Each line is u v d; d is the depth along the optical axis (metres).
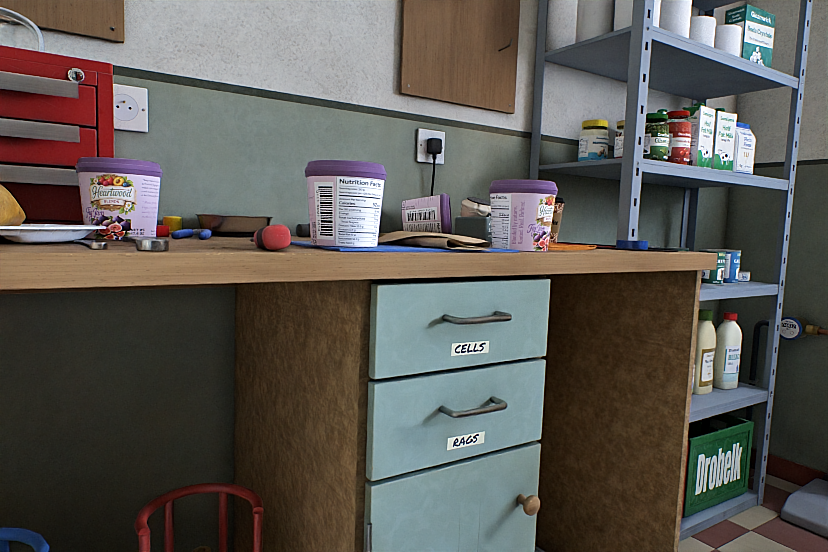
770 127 2.160
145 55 1.103
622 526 1.342
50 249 0.571
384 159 1.414
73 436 1.100
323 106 1.312
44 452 1.076
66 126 0.826
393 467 0.776
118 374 1.133
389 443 0.768
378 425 0.755
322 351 0.853
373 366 0.746
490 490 0.881
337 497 0.821
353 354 0.767
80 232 0.684
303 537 0.935
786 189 1.827
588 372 1.415
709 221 2.240
